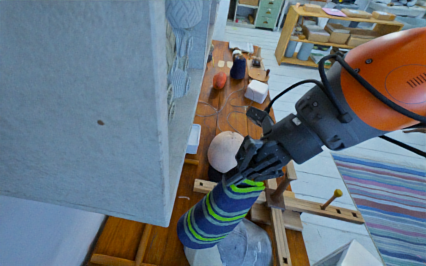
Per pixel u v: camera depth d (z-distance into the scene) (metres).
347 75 0.279
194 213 0.428
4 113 0.143
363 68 0.266
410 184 1.618
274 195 0.651
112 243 0.592
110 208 0.221
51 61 0.107
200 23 0.417
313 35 2.747
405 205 1.479
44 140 0.157
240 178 0.346
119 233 0.612
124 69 0.103
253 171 0.347
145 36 0.090
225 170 0.772
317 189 1.520
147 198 0.191
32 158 0.178
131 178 0.172
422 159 1.834
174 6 0.300
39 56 0.107
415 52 0.240
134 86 0.108
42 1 0.088
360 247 0.767
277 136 0.314
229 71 1.429
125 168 0.163
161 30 0.098
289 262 0.538
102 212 0.232
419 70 0.236
